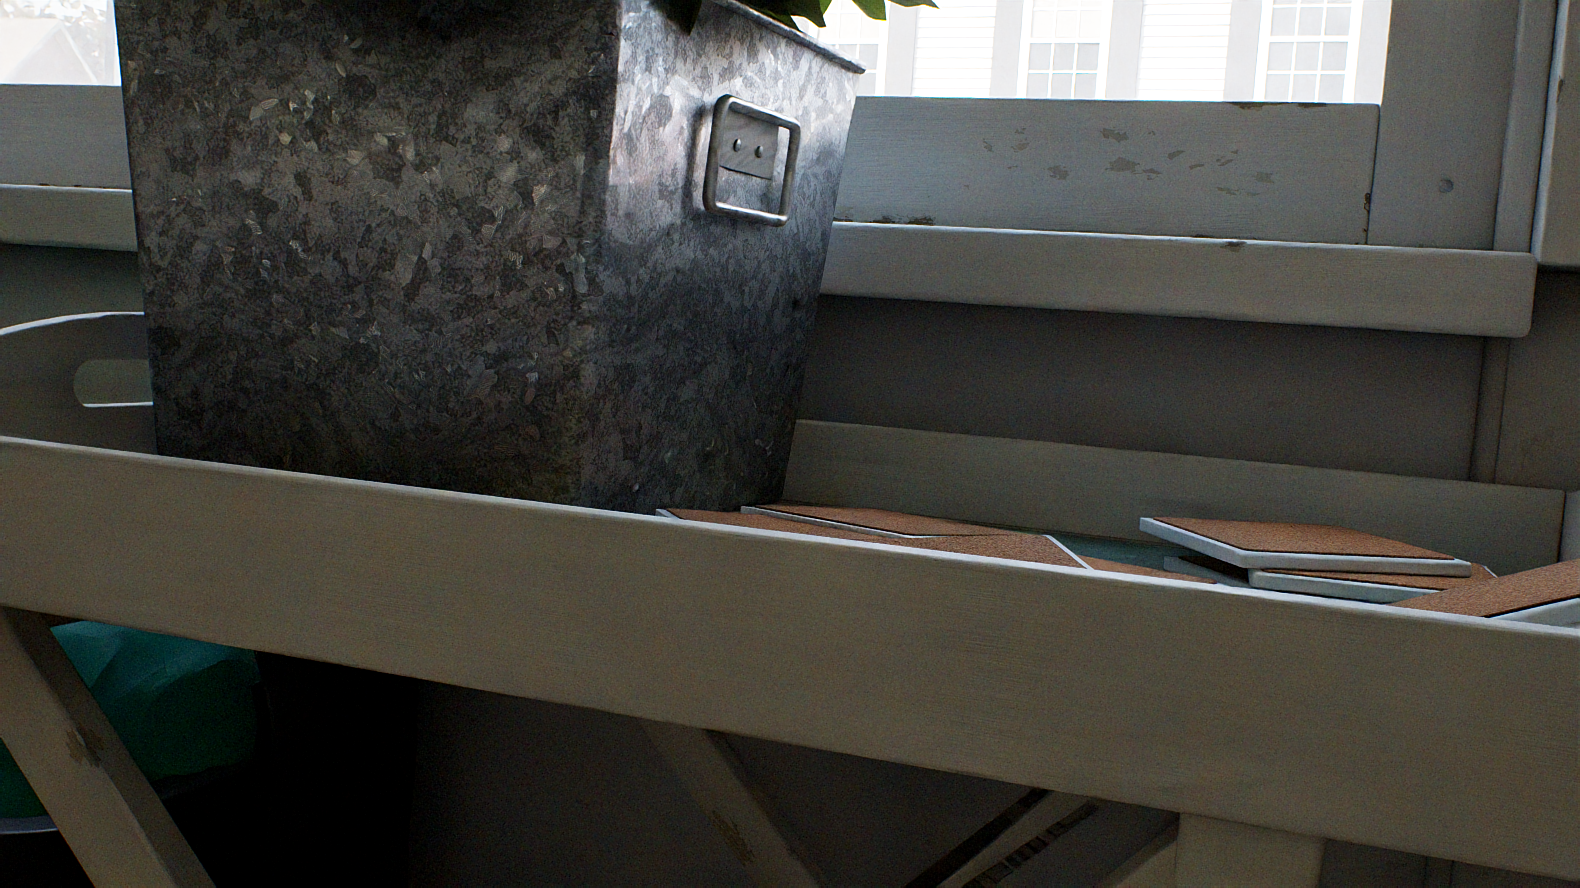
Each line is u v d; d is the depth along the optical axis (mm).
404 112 628
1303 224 830
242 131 662
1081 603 356
